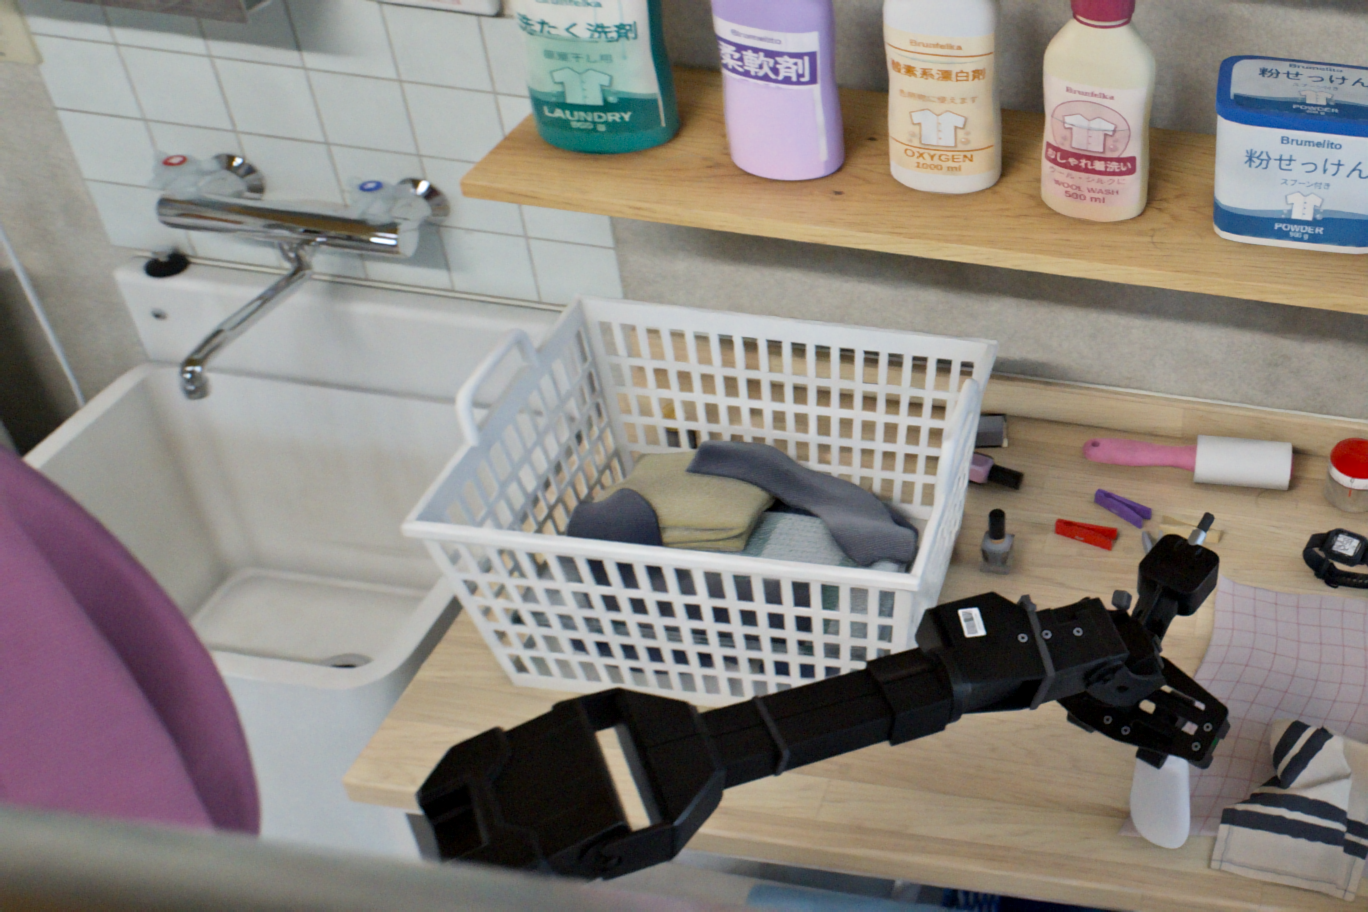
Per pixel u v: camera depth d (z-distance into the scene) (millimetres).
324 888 86
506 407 1282
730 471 1415
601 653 1297
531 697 1294
